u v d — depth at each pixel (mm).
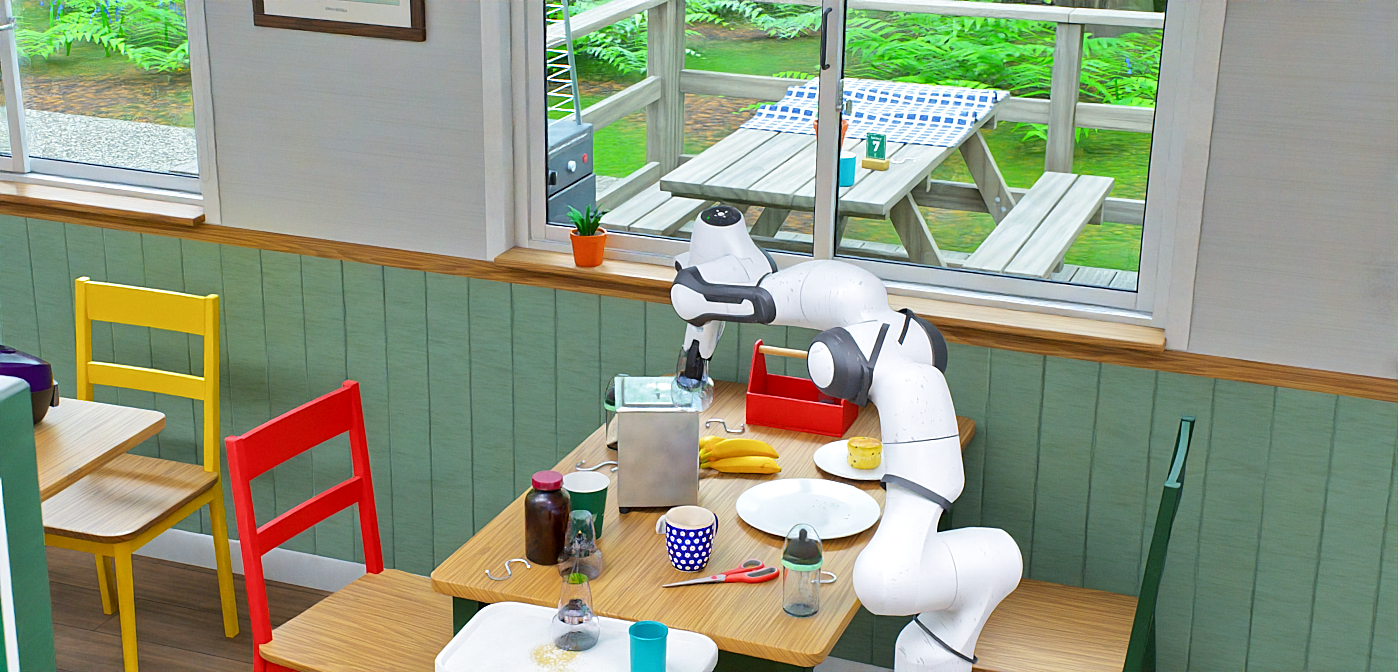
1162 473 4040
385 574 4053
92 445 3947
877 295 2896
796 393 4146
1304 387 3875
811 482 3746
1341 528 3937
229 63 4606
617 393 3646
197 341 4890
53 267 4988
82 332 4607
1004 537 2818
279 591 4973
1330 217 3764
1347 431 3873
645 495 3626
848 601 3314
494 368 4583
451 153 4453
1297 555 3987
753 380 4067
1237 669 4111
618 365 4452
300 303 4737
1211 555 4055
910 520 2758
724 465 3810
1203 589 4084
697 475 3615
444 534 4785
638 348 4418
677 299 3156
